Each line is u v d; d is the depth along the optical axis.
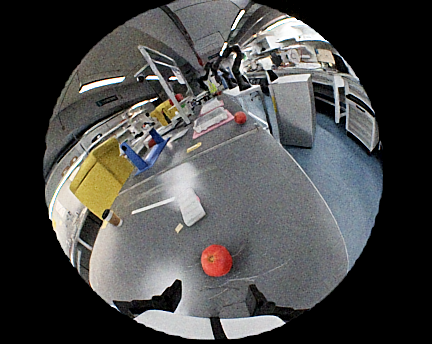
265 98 3.380
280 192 0.279
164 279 0.231
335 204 0.739
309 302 0.070
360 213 0.499
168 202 0.458
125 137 3.464
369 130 0.521
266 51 2.836
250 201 0.303
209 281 0.199
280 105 1.209
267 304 0.059
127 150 0.790
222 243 0.255
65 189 1.286
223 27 2.751
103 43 0.639
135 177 0.893
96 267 0.326
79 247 1.103
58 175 1.143
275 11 0.708
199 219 0.335
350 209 0.607
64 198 1.200
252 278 0.173
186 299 0.176
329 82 0.954
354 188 0.676
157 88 6.505
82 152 1.942
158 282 0.227
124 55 1.762
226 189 0.372
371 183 0.515
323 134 1.322
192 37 2.901
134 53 2.010
